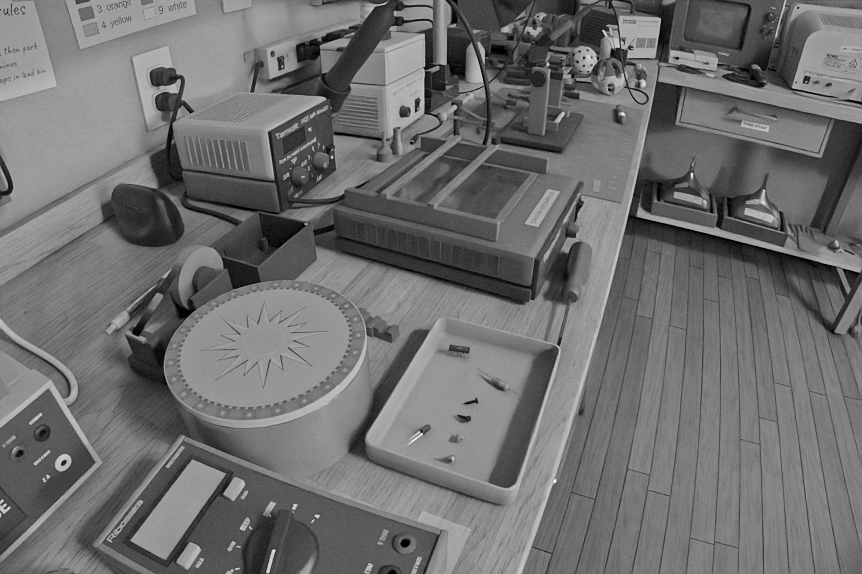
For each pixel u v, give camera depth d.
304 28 0.992
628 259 2.014
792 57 1.361
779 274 1.935
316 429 0.336
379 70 0.798
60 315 0.500
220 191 0.673
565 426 0.392
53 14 0.536
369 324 0.474
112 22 0.610
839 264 1.720
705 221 1.904
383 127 0.853
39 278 0.557
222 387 0.333
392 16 0.638
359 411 0.371
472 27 1.603
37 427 0.292
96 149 0.648
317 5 1.006
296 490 0.295
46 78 0.551
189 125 0.631
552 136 0.852
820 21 1.261
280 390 0.332
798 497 1.135
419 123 0.948
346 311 0.397
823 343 1.594
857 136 1.706
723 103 1.413
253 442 0.322
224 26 0.800
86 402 0.404
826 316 1.713
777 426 1.321
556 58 0.884
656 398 1.431
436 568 0.262
